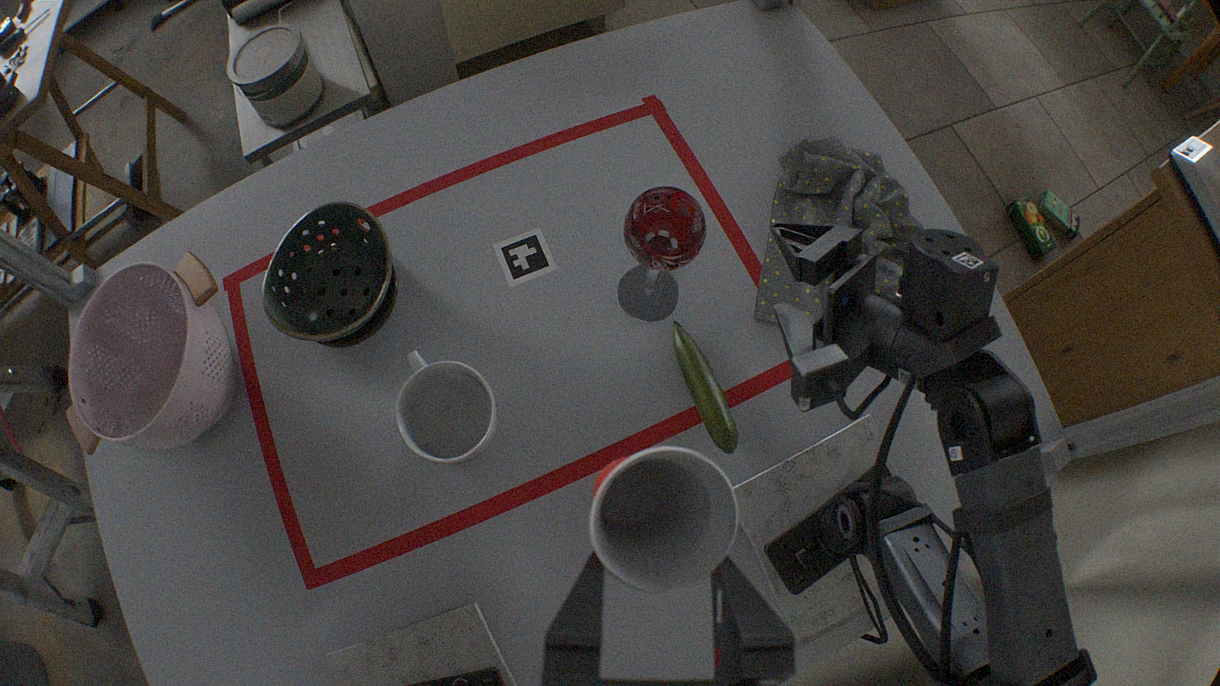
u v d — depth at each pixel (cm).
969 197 167.0
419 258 78.9
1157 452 82.2
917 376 42.4
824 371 44.5
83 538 129.9
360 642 64.7
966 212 165.2
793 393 47.5
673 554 34.8
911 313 42.4
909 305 42.4
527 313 76.9
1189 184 64.9
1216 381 41.8
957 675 38.3
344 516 69.2
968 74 183.4
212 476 69.7
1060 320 109.8
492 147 83.9
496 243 79.6
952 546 39.1
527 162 83.3
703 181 82.9
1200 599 39.0
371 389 73.8
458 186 82.0
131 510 67.5
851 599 66.2
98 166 159.7
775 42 91.5
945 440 40.2
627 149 84.2
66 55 188.0
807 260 47.3
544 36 179.4
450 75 113.2
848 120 87.2
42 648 116.9
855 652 97.7
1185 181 65.5
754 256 79.8
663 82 88.0
